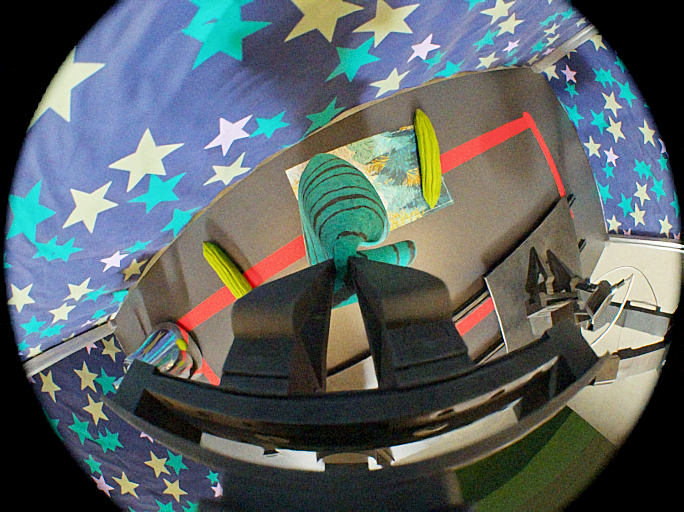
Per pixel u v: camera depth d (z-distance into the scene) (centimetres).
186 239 35.9
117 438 15.3
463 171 35.7
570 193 36.2
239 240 36.2
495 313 38.2
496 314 38.3
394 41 18.3
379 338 8.6
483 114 34.6
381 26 15.0
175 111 12.7
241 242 36.2
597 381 8.6
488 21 13.1
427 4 10.8
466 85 33.9
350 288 12.4
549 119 34.2
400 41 18.4
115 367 31.4
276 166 35.2
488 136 35.0
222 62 11.5
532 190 36.1
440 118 34.7
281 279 8.3
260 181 35.4
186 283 36.6
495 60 27.9
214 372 38.4
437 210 36.3
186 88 11.4
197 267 36.4
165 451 27.3
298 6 8.7
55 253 7.8
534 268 25.4
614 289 9.9
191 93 12.4
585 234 37.4
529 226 36.8
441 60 26.5
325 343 9.1
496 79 33.4
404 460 127.0
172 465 25.0
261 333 5.5
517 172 35.7
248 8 6.9
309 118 29.5
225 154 25.2
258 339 5.5
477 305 35.8
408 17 13.4
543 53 21.6
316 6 9.3
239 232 36.0
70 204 8.0
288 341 5.4
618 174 22.2
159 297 36.8
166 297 36.8
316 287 8.3
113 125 7.9
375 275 7.5
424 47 21.1
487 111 34.5
